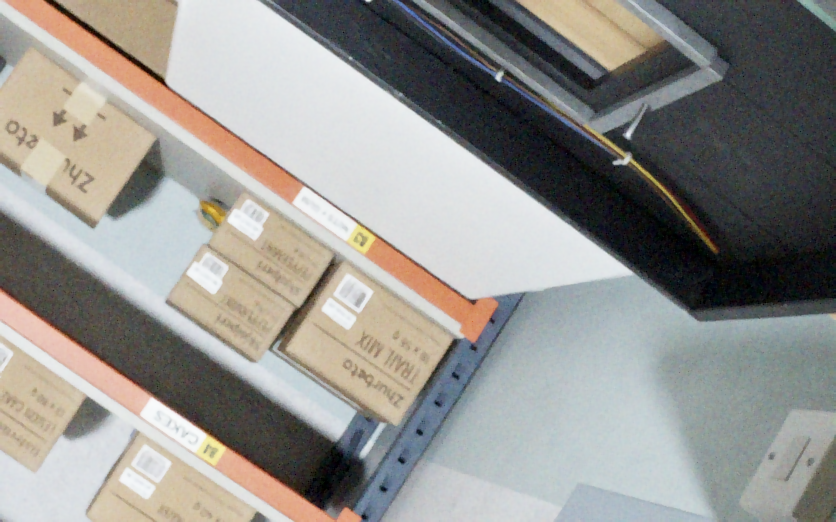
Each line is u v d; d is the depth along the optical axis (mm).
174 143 2005
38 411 1908
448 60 842
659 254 869
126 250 2372
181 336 2383
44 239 2342
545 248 1434
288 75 1431
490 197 1385
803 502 906
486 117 850
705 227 829
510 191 1322
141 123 2023
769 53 578
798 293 738
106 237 2366
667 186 806
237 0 1292
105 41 2275
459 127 846
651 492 1218
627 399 1424
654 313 1514
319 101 1451
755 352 1201
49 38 1909
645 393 1387
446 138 1291
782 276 772
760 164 692
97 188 2012
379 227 1865
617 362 1526
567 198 858
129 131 2027
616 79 709
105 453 2341
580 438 1480
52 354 1887
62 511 2319
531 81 761
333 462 2379
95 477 2335
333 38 832
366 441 2393
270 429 2406
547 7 733
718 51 607
